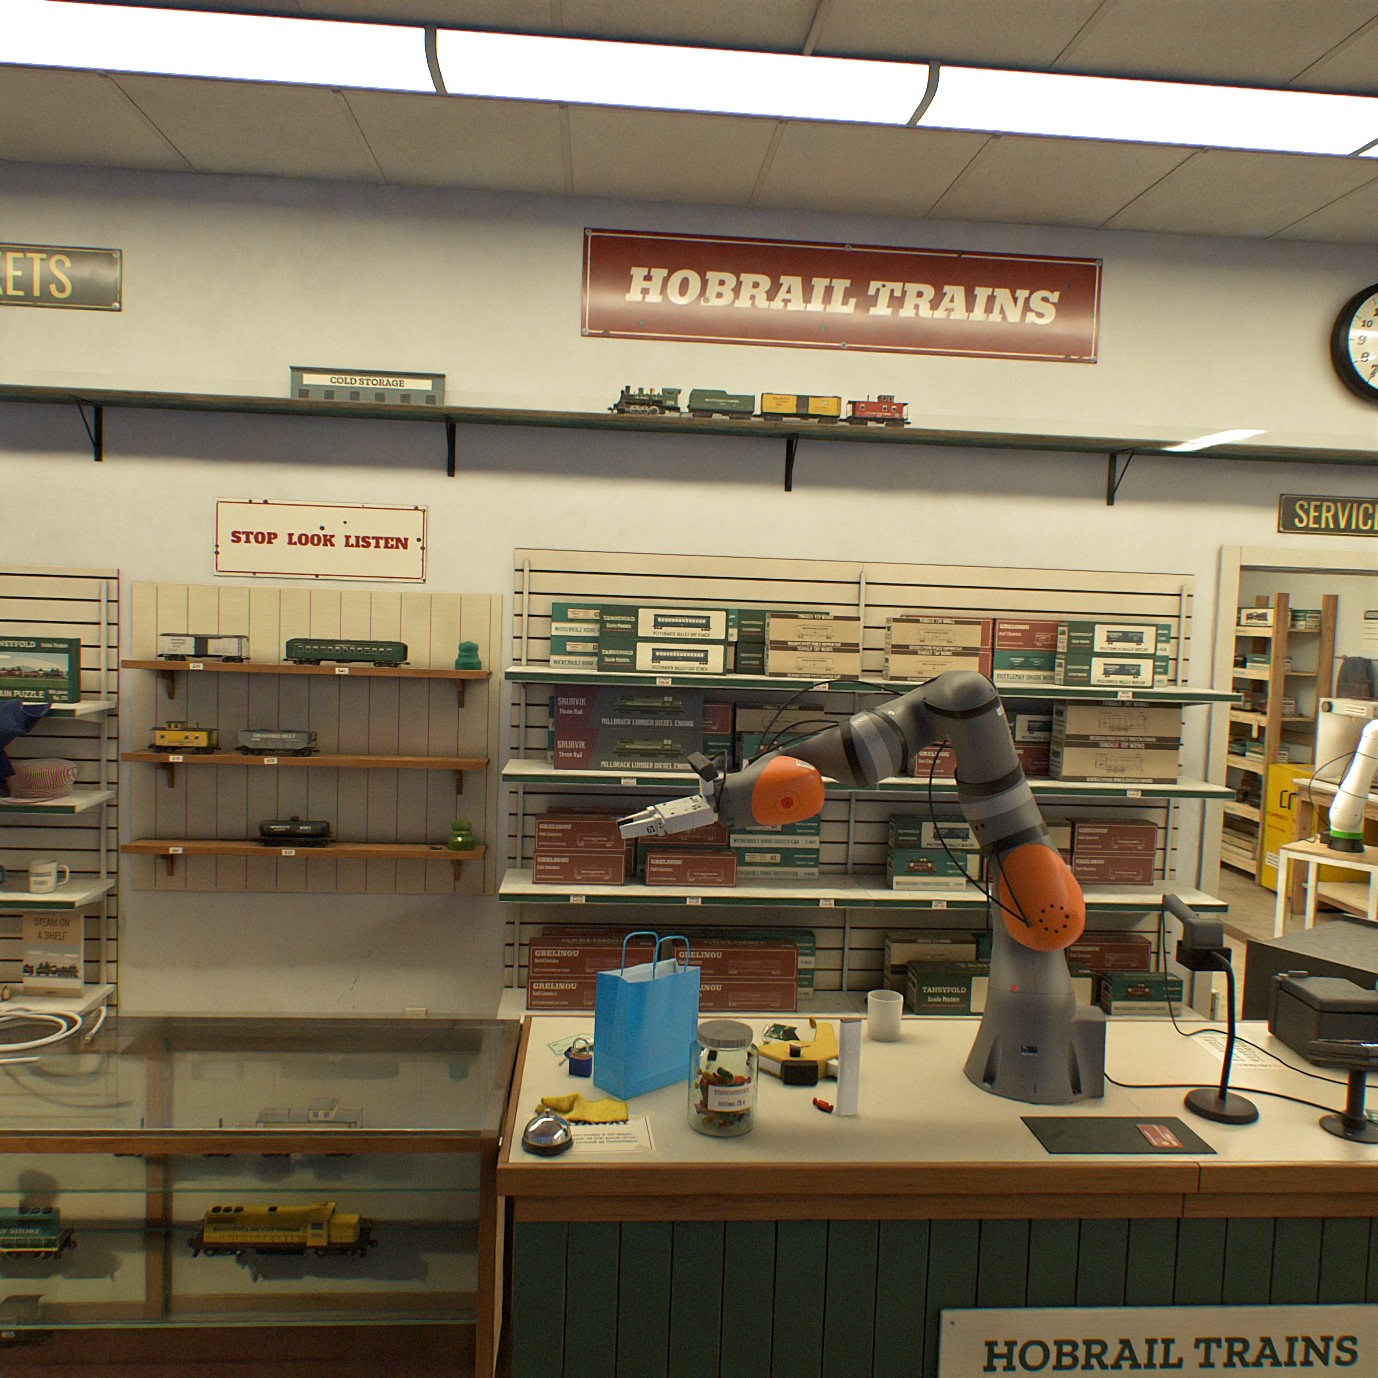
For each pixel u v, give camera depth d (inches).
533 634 152.85
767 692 155.74
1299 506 159.97
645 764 145.38
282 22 105.13
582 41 107.23
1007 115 114.60
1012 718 154.28
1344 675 305.80
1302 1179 76.50
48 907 139.03
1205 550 159.56
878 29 104.61
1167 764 150.56
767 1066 88.31
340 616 150.87
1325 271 158.16
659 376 152.35
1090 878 156.69
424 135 132.05
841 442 154.75
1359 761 206.69
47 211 145.24
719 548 154.48
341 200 147.82
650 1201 75.03
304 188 147.38
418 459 150.74
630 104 122.01
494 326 150.32
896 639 147.44
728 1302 76.39
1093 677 149.70
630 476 152.95
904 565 155.97
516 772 141.09
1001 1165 74.98
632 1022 83.07
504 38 106.69
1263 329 158.06
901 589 156.16
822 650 146.71
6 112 129.76
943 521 156.52
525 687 152.78
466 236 149.28
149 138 135.76
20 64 117.70
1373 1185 76.92
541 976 146.79
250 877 152.30
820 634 146.57
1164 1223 78.34
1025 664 153.90
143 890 151.83
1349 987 96.54
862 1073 89.26
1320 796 279.98
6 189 144.70
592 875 146.45
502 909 155.58
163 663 143.48
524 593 151.93
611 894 142.03
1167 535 159.01
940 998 150.19
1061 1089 85.03
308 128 131.23
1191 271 156.76
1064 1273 78.04
